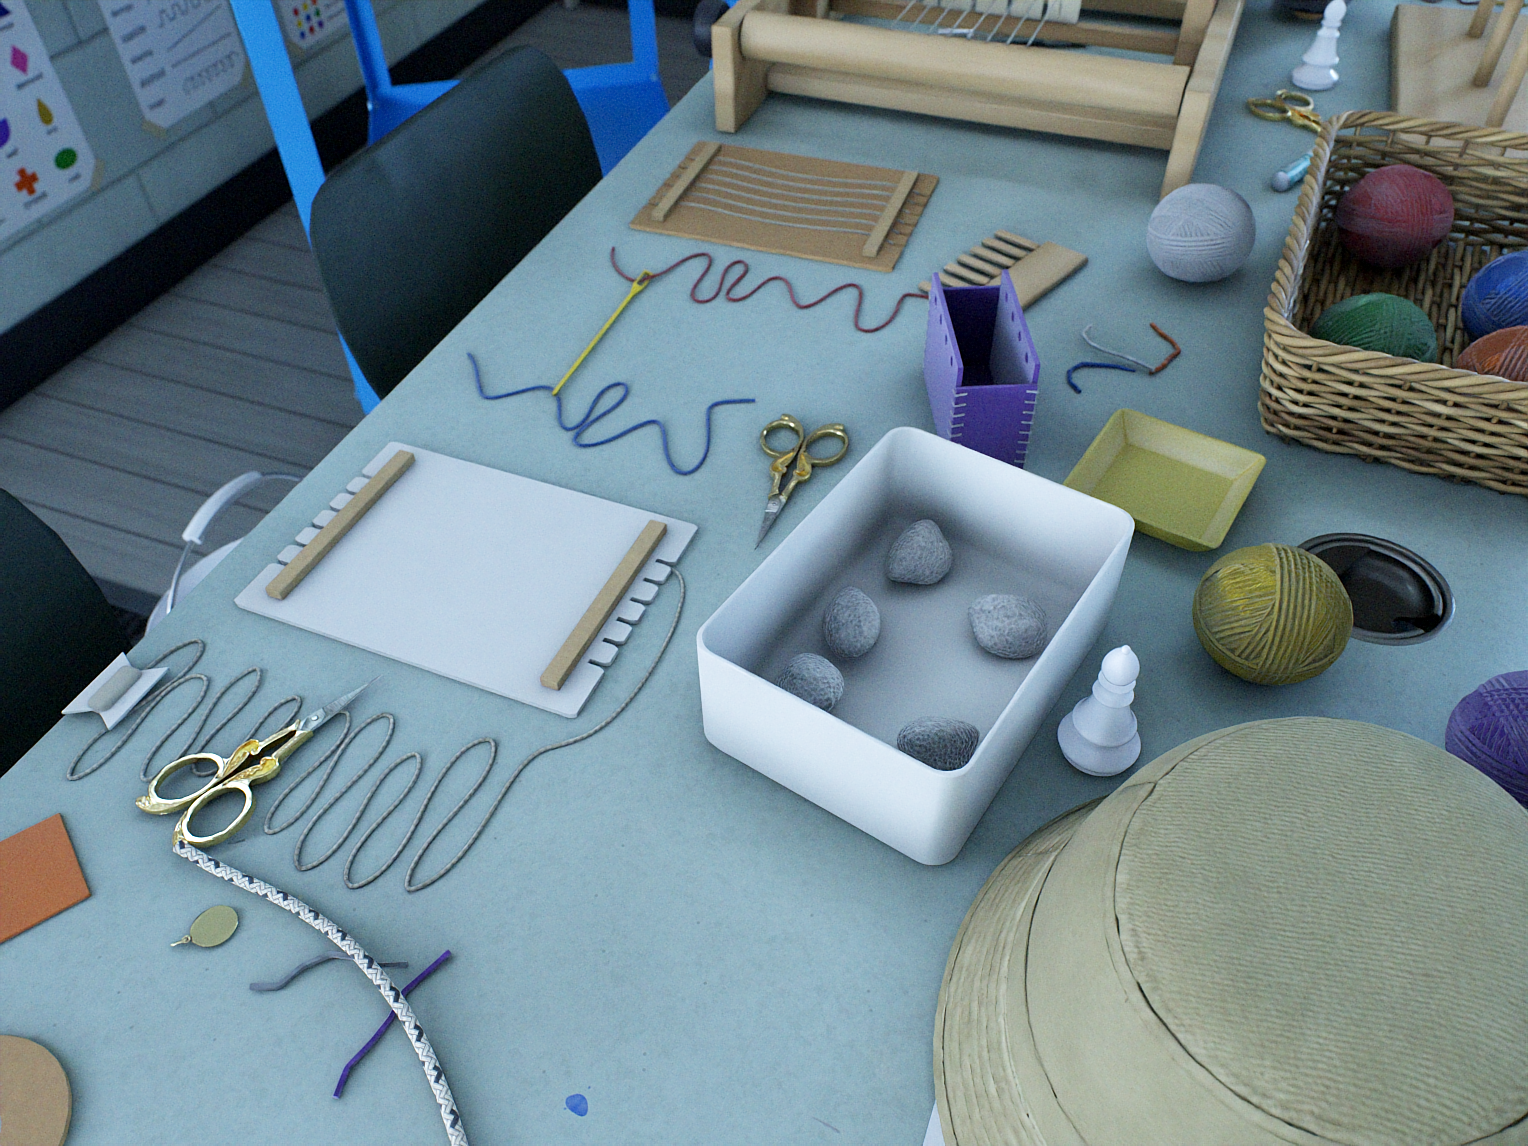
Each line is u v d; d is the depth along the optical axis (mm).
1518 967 350
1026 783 536
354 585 627
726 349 775
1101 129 944
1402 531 645
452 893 503
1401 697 567
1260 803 389
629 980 474
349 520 654
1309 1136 325
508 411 733
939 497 622
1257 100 1000
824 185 919
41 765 553
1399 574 633
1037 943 411
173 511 1688
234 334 1993
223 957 485
